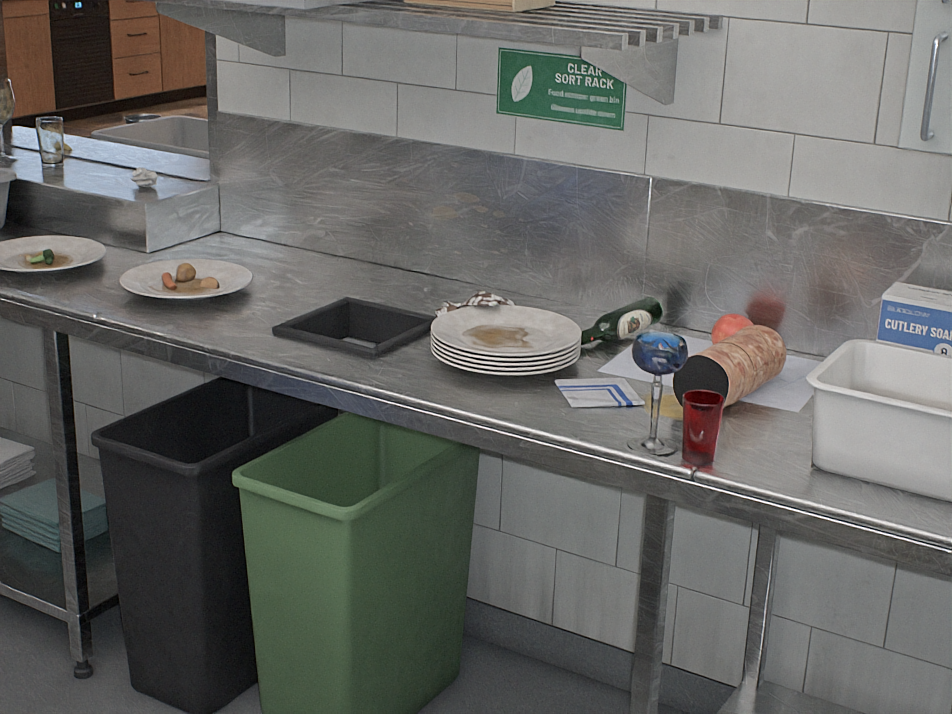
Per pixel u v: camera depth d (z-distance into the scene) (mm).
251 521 2731
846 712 2801
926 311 2379
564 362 2491
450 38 2921
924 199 2491
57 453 2943
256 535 2736
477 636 3343
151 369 3697
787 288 2657
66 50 9195
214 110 3320
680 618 3025
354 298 2880
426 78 2980
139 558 2926
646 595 2242
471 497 3007
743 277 2699
